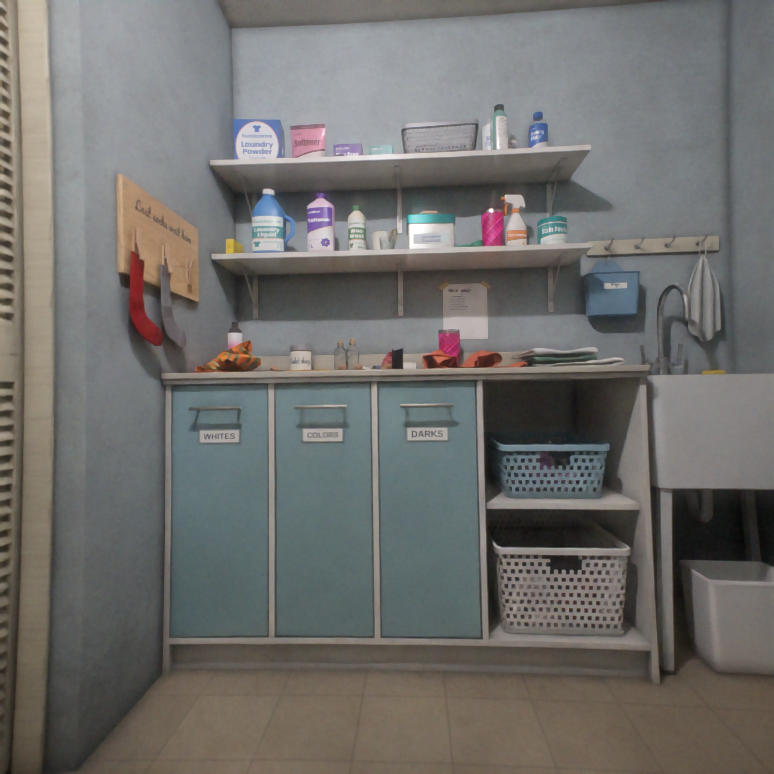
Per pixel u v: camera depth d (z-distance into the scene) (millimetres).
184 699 1371
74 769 1136
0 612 1123
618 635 1456
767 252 1822
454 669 1471
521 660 1462
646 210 2050
